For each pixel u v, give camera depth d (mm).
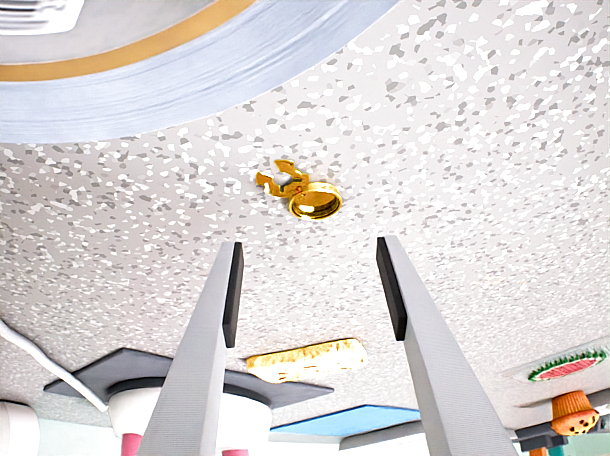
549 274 243
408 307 104
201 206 161
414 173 157
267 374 310
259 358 299
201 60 57
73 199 150
